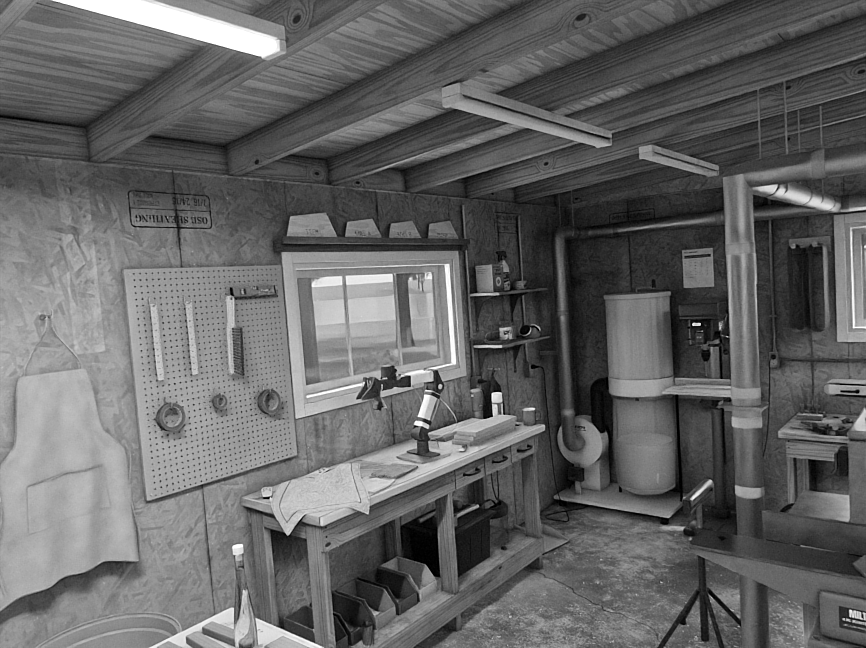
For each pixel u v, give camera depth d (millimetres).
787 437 3994
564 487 5362
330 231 3392
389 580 3444
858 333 4233
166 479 2700
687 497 2919
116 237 2574
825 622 2115
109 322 2549
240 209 3013
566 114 3229
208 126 2702
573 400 4975
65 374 2371
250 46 1560
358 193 3597
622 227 5020
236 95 2409
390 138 3163
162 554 2704
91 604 2485
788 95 3167
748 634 2563
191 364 2750
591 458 5085
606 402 5383
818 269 4349
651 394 4673
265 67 1859
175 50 1987
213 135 2824
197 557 2825
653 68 2357
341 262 3493
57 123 2447
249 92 2397
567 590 3787
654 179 4819
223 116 2609
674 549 4237
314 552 2744
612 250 5227
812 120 3639
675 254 4922
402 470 3204
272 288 3074
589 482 5271
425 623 3194
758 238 4557
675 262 4927
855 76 2994
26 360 2325
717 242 4728
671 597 3623
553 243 4883
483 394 4491
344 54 2179
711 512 4637
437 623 3265
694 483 4996
